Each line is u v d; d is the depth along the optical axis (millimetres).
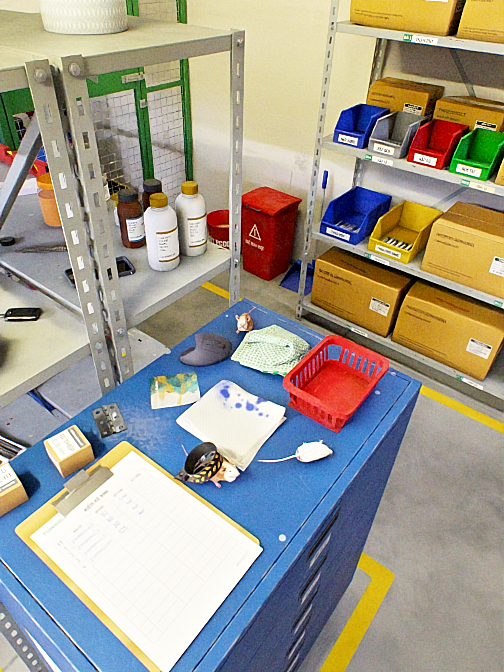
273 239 2980
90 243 884
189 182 1165
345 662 1510
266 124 2968
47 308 1050
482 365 2290
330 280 2615
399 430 1073
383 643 1554
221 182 3430
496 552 1801
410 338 2472
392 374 1074
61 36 846
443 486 2014
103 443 904
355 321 2642
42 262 1195
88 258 873
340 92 2586
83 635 656
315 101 2699
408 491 1991
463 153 2019
